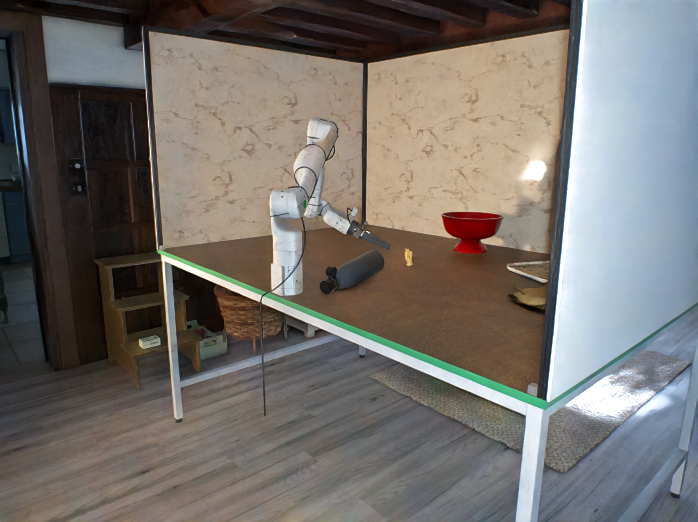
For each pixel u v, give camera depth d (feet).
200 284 11.818
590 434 7.773
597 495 6.419
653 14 3.100
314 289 5.420
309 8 8.489
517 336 4.069
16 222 19.031
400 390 9.223
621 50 2.868
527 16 8.868
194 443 7.561
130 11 8.701
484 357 3.652
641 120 3.232
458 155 8.336
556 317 2.883
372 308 4.780
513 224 7.745
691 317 13.459
